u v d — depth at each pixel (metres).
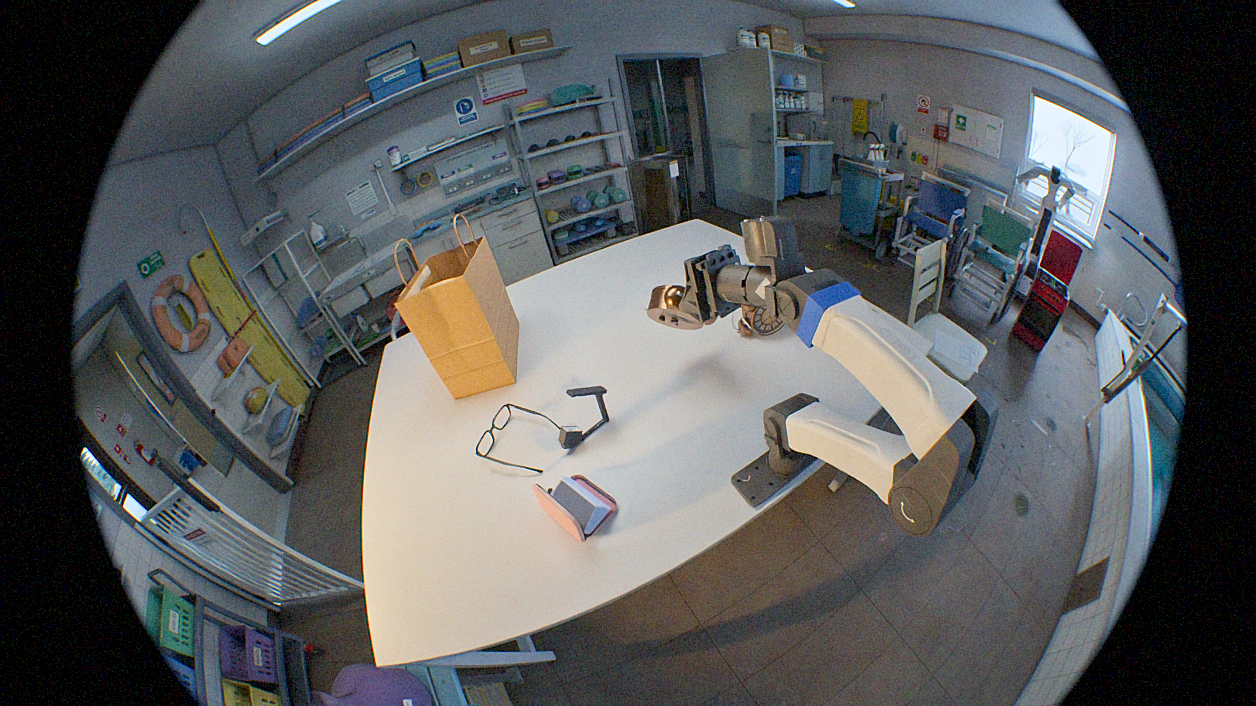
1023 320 1.398
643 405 0.687
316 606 0.935
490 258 0.807
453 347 0.695
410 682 0.452
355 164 2.046
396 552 0.477
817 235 3.135
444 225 2.431
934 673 0.458
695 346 0.796
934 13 1.112
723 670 0.789
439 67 1.725
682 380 0.721
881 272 2.452
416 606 0.394
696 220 1.428
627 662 0.869
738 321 0.785
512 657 0.657
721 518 0.480
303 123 1.498
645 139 6.998
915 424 0.207
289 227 1.944
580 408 0.707
